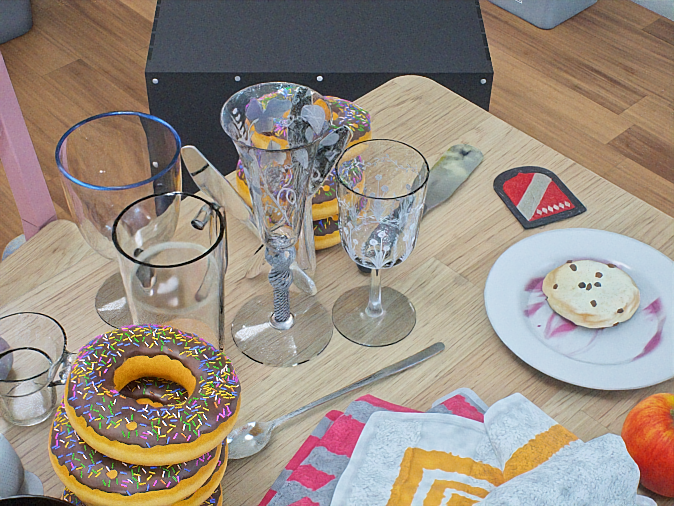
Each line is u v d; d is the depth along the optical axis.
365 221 0.766
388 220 0.762
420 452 0.734
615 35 2.513
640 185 2.142
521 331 0.845
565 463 0.683
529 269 0.894
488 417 0.734
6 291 1.295
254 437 0.785
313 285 0.876
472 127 1.049
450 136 1.039
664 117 2.297
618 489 0.685
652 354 0.832
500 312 0.857
